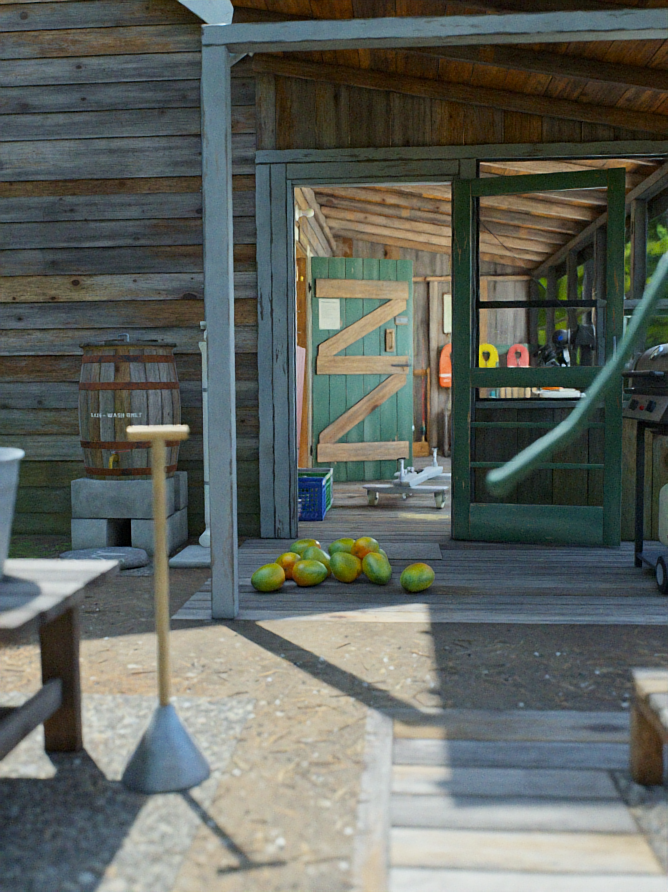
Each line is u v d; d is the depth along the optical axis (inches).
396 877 61.93
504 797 73.87
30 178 201.66
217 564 130.99
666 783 76.25
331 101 193.00
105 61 198.61
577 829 68.34
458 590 148.67
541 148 189.00
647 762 75.62
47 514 207.39
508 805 72.39
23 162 201.64
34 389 205.38
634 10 120.75
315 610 136.39
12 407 205.90
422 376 426.05
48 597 70.40
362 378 309.26
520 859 64.11
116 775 78.83
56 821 70.48
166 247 200.66
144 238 200.67
